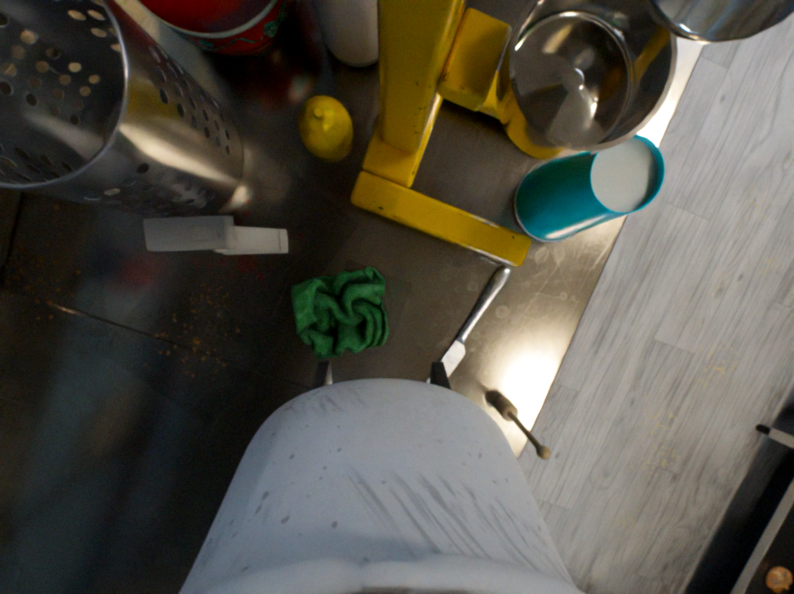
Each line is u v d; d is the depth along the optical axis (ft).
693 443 4.535
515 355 1.286
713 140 4.003
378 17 0.533
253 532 0.182
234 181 1.122
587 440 4.469
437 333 1.262
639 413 4.445
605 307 4.229
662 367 4.369
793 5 0.325
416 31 0.519
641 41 0.586
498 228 1.115
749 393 4.467
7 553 1.312
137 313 1.208
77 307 1.197
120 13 0.655
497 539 0.178
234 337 1.234
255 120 1.136
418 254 1.219
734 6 0.315
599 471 4.538
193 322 1.220
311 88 1.130
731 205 4.117
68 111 0.987
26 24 0.796
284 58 1.114
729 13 0.319
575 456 4.494
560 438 4.449
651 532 4.696
